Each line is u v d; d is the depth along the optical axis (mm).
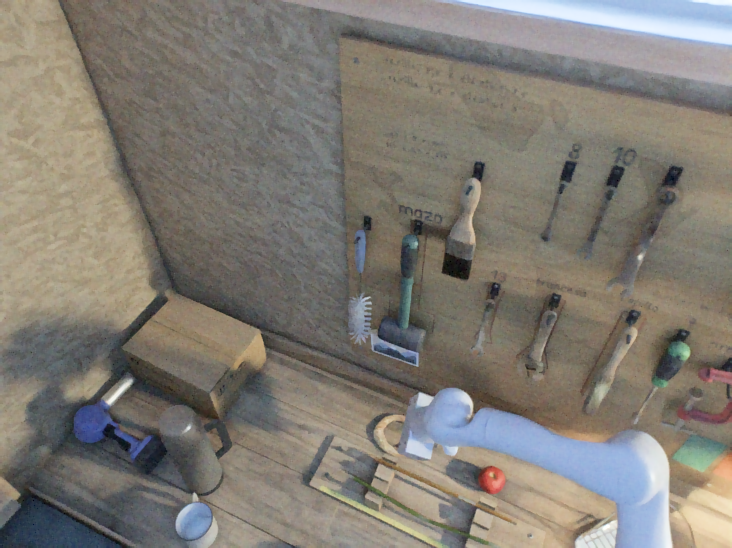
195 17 987
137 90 1180
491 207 960
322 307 1439
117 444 1480
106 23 1089
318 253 1290
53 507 1533
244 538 1319
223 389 1469
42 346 1321
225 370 1455
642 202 837
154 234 1550
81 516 1357
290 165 1132
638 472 792
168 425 1187
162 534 1327
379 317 1324
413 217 1054
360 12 842
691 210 813
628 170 812
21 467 1382
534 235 961
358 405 1551
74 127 1216
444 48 827
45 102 1137
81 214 1305
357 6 838
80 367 1457
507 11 757
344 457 1437
